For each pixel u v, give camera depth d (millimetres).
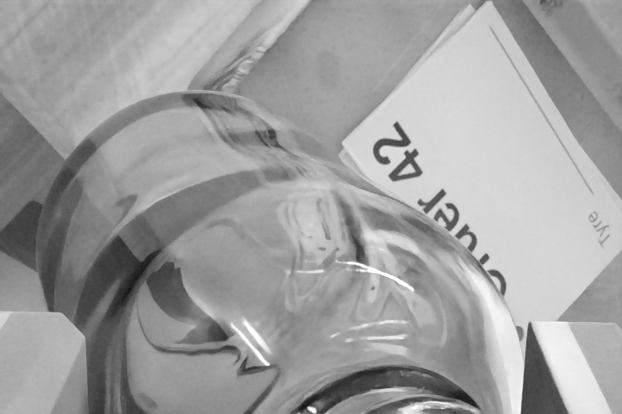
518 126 449
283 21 383
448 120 435
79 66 383
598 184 469
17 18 372
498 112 444
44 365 109
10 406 100
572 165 462
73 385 114
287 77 410
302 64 412
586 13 435
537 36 452
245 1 404
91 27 383
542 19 451
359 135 420
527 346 121
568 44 456
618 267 485
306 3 385
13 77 376
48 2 376
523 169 453
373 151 424
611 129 473
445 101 434
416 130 430
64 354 114
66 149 398
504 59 442
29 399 103
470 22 433
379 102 427
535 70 454
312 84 414
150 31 391
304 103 414
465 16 435
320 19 412
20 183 974
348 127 423
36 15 375
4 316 118
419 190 434
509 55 443
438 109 433
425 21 430
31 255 916
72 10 379
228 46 394
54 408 106
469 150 441
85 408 120
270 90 408
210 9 399
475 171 443
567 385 106
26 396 103
